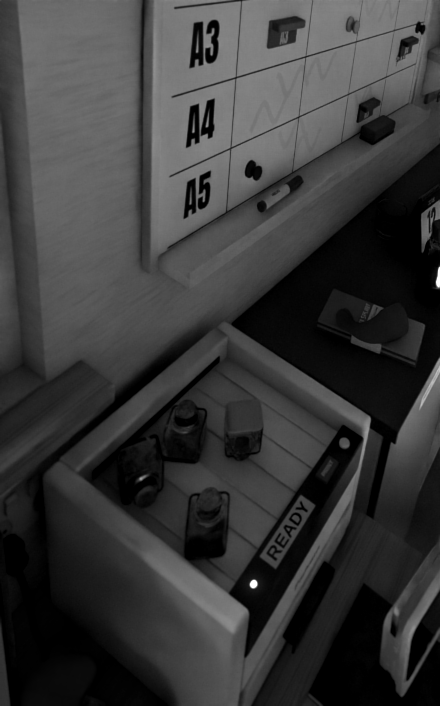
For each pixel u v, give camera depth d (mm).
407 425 1192
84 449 781
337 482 880
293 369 1004
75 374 768
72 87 650
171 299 943
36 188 647
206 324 1066
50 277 702
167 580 690
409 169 1959
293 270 1339
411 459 1406
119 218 779
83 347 790
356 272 1405
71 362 778
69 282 732
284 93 1046
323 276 1354
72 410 726
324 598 952
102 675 792
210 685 719
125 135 744
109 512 725
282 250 1265
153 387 891
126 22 692
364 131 1396
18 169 642
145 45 722
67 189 686
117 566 728
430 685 887
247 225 985
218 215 969
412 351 1203
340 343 1192
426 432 1516
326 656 877
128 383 905
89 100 677
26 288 704
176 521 782
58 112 643
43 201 661
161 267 854
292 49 1026
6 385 725
